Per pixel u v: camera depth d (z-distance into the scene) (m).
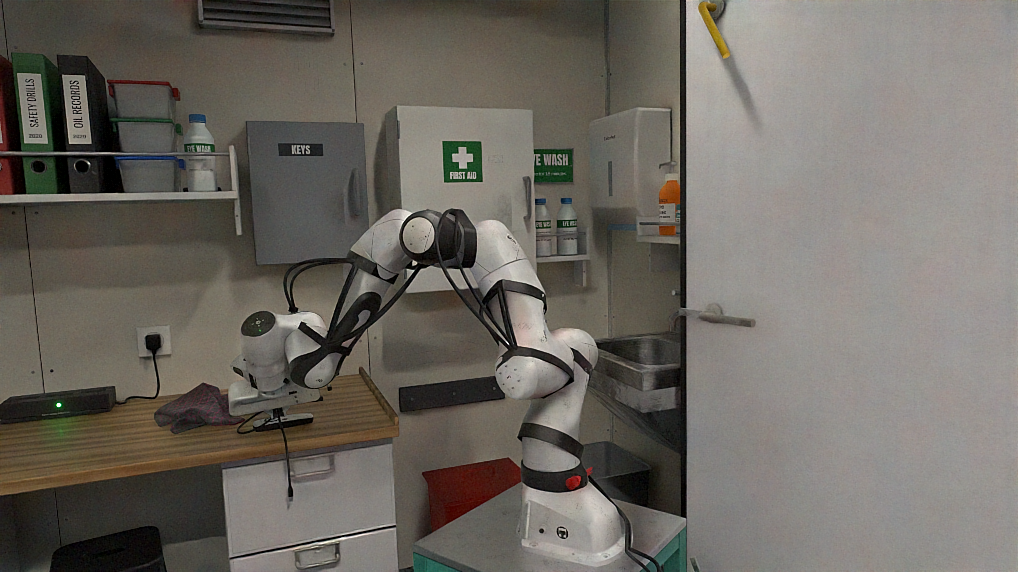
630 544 1.190
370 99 2.066
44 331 1.813
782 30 1.271
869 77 1.147
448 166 1.989
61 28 1.764
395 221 1.333
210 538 2.015
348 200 1.969
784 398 1.336
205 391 1.738
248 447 1.473
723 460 1.474
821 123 1.224
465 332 2.248
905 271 1.126
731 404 1.444
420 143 1.953
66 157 1.673
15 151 1.503
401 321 2.165
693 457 1.544
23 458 1.441
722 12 1.377
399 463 2.206
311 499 1.565
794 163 1.275
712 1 1.384
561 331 1.265
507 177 2.060
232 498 1.501
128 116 1.838
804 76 1.243
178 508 1.975
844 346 1.225
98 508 1.899
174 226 1.903
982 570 1.070
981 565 1.070
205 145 1.662
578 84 2.314
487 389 2.278
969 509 1.077
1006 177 0.997
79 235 1.822
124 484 1.917
